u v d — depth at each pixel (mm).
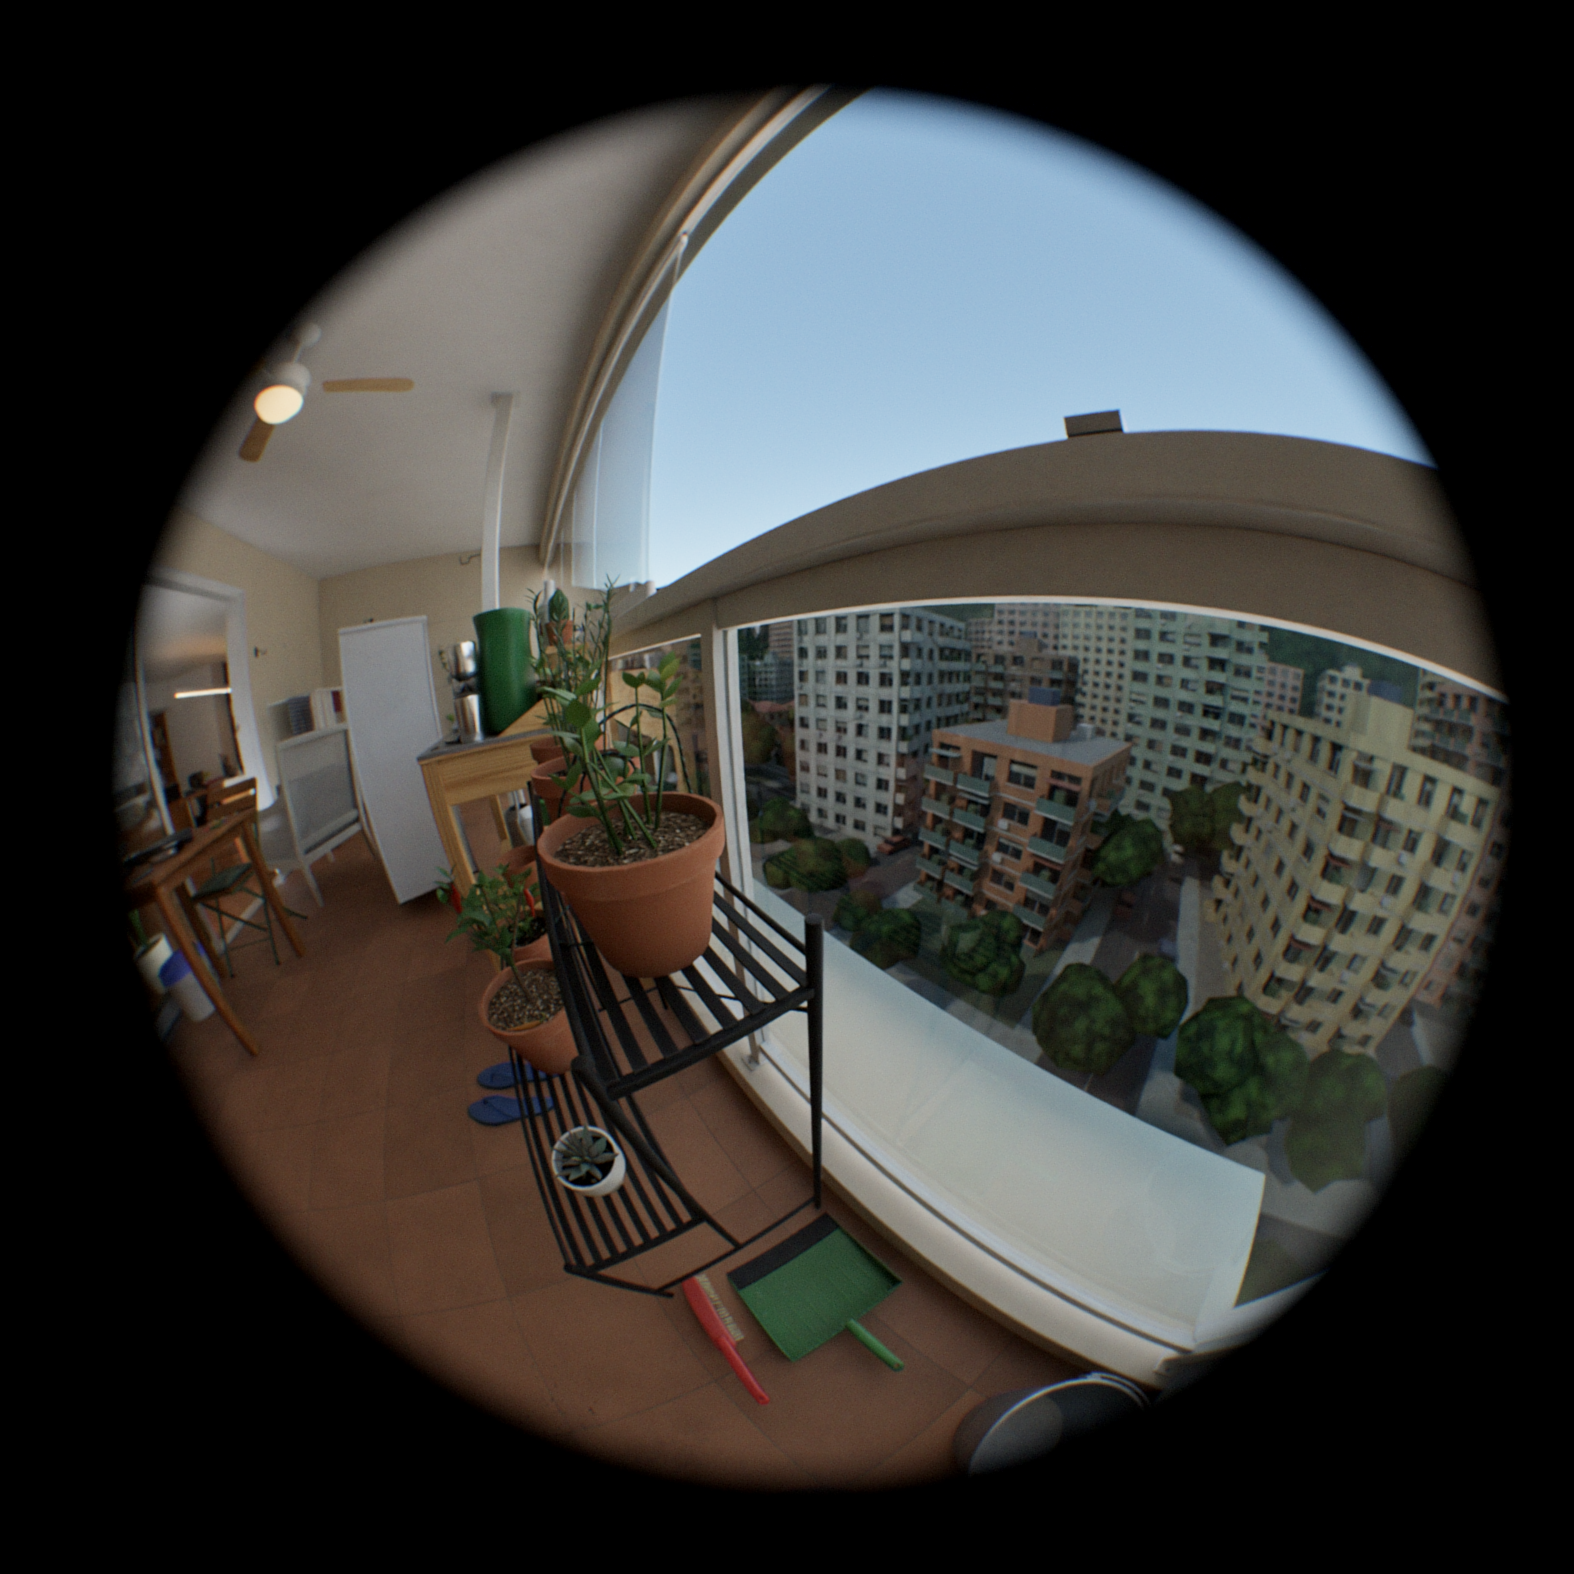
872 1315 292
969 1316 259
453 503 1750
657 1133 662
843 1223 484
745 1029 241
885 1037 963
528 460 1631
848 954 1309
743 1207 515
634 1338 206
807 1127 637
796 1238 453
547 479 1961
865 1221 486
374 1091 469
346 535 1309
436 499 1586
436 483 1405
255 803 673
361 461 779
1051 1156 548
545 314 581
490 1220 334
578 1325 196
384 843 1104
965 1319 255
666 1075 205
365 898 1276
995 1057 851
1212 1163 350
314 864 1447
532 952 586
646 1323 242
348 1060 500
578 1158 276
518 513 2344
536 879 1075
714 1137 672
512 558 3070
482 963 1094
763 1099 701
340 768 1353
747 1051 828
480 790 713
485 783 718
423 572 2449
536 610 362
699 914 285
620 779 433
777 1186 566
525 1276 251
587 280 493
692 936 284
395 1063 586
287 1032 419
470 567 2792
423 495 1453
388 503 1300
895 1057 895
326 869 1431
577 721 211
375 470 925
